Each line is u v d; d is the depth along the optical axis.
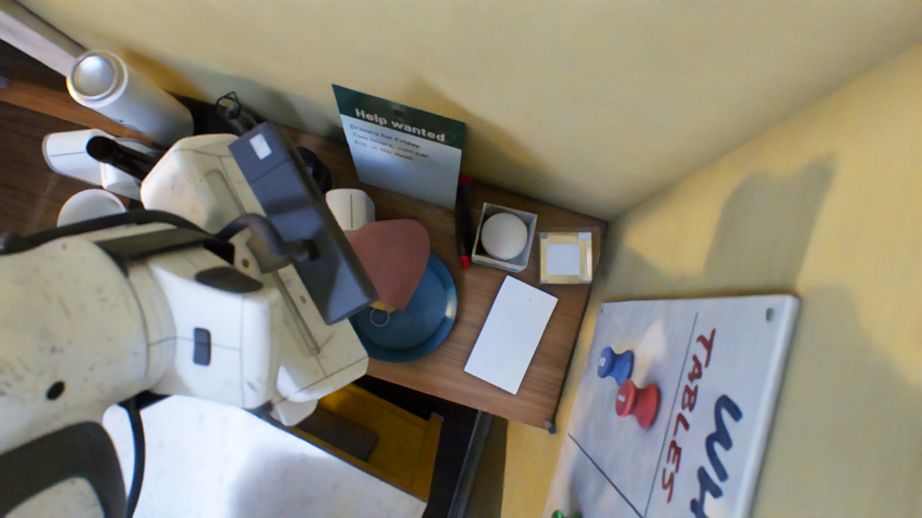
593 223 0.733
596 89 0.371
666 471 0.337
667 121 0.386
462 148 0.606
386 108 0.535
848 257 0.242
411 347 0.712
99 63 0.584
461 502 1.374
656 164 0.475
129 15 0.504
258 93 0.633
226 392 0.270
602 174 0.547
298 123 0.718
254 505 0.829
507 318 0.713
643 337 0.450
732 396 0.287
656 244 0.513
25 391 0.208
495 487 1.025
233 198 0.358
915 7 0.220
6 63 1.430
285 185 0.305
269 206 0.306
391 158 0.640
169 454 0.837
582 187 0.614
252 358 0.261
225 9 0.425
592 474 0.473
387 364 0.714
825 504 0.213
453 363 0.714
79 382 0.231
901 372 0.196
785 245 0.294
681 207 0.475
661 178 0.506
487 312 0.721
